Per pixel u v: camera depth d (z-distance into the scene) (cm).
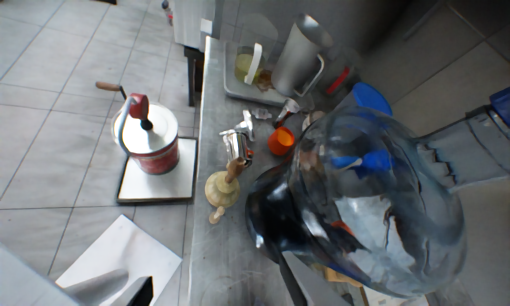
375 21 61.6
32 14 129.1
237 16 56.2
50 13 134.9
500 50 39.3
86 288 53.1
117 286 72.3
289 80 53.6
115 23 154.0
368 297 37.9
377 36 66.7
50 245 81.1
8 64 108.4
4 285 24.0
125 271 83.7
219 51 57.6
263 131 48.9
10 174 86.8
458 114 45.1
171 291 89.2
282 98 58.0
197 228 32.3
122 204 97.9
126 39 150.6
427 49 52.3
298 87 56.3
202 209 34.1
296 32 44.4
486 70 41.1
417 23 53.0
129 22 160.6
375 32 65.2
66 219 86.9
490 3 41.1
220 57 56.4
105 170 102.2
